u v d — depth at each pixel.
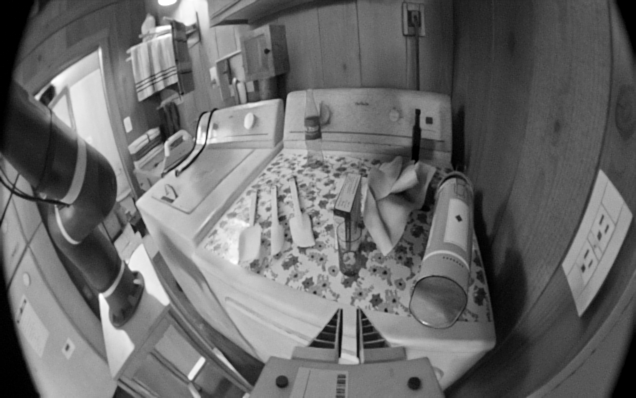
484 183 0.433
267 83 0.908
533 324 0.151
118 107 1.049
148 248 1.807
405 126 0.651
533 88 0.186
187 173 0.809
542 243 0.170
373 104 0.689
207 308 0.851
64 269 0.433
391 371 0.075
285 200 0.552
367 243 0.403
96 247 0.261
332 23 0.796
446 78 0.723
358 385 0.070
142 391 0.255
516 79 0.240
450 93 0.744
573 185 0.103
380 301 0.305
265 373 0.076
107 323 0.283
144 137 1.236
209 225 0.532
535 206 0.200
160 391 0.710
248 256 0.389
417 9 0.600
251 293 0.349
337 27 0.798
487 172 0.415
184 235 0.484
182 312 0.745
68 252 0.152
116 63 0.905
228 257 0.412
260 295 0.342
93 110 1.461
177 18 0.996
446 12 0.587
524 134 0.236
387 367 0.078
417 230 0.407
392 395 0.061
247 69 0.881
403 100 0.650
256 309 0.402
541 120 0.175
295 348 0.102
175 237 0.545
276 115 0.847
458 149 0.677
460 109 0.639
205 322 1.188
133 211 2.237
